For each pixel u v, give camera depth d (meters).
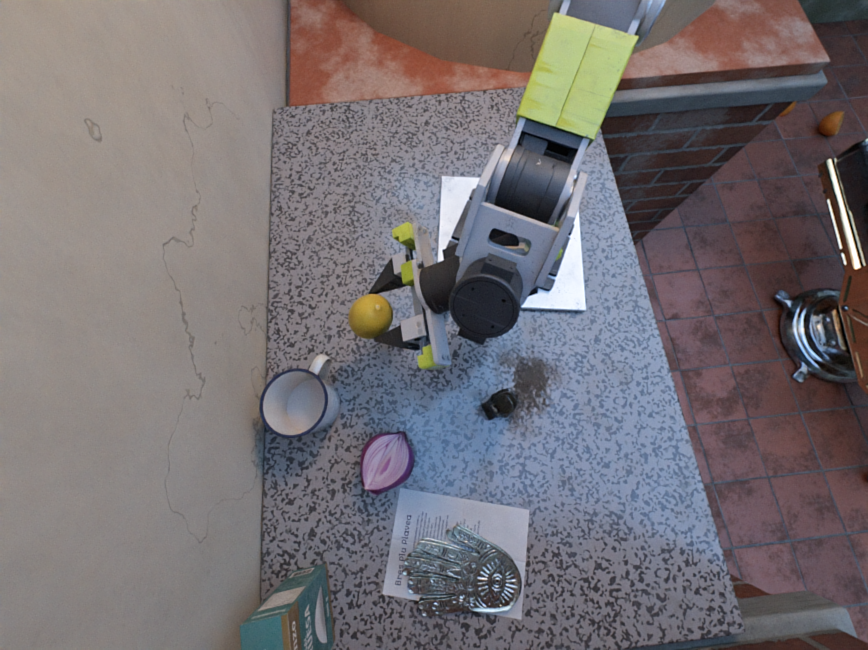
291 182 0.646
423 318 0.385
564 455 0.517
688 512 0.496
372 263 0.601
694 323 1.453
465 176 0.649
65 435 0.247
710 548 0.484
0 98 0.228
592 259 0.603
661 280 1.506
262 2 0.705
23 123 0.240
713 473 1.296
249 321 0.522
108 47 0.318
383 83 0.749
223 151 0.498
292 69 0.759
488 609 0.455
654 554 0.482
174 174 0.389
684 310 1.469
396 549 0.483
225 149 0.504
